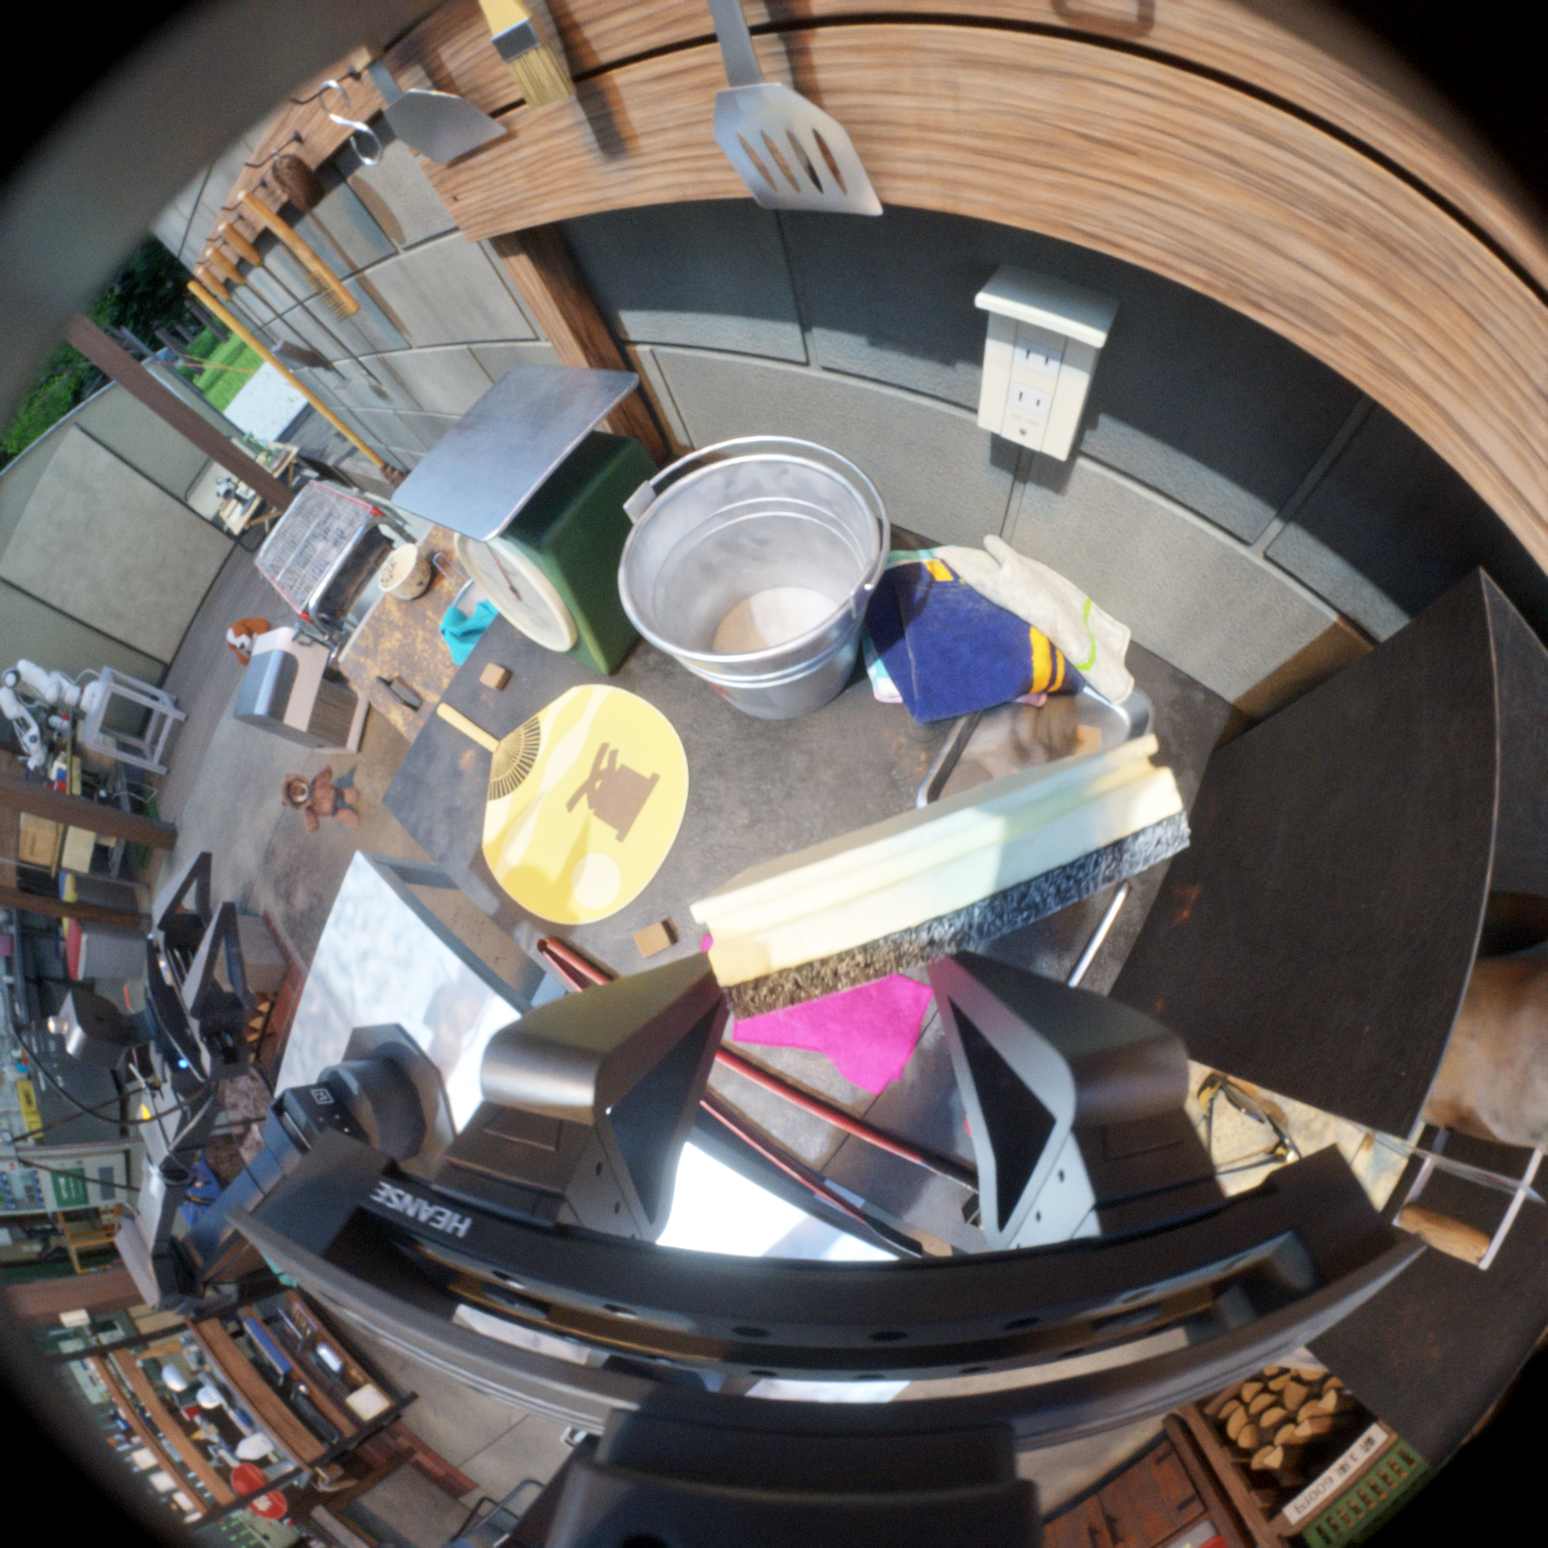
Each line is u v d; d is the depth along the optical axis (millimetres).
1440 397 64
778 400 464
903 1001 423
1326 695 242
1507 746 124
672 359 470
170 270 8778
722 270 329
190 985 202
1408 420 87
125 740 1961
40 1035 1215
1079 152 96
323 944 572
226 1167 1066
